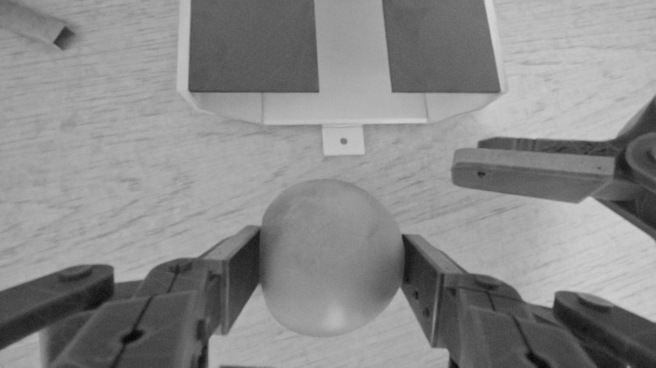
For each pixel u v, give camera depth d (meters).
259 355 0.119
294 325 0.077
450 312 0.060
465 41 0.113
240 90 0.097
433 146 0.148
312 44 0.104
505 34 0.168
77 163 0.123
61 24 0.128
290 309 0.074
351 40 0.143
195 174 0.129
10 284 0.112
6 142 0.121
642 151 0.059
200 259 0.061
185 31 0.098
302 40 0.104
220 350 0.117
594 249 0.149
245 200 0.130
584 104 0.166
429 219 0.140
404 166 0.143
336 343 0.124
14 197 0.118
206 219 0.126
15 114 0.124
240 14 0.102
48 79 0.128
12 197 0.118
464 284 0.056
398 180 0.142
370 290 0.075
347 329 0.079
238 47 0.100
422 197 0.142
